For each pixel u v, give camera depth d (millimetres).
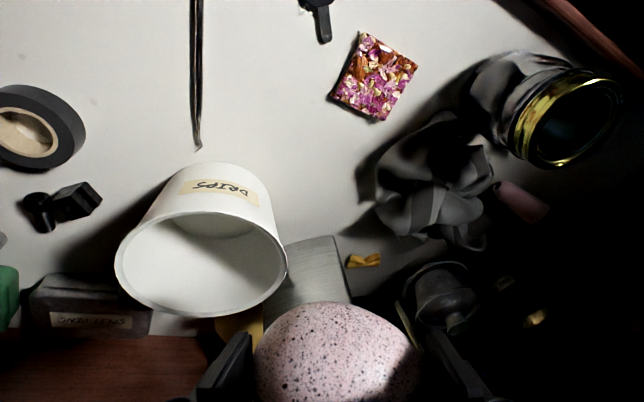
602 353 509
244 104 253
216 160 278
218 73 235
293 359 113
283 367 113
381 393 108
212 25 215
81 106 230
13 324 353
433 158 297
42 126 233
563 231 422
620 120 346
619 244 429
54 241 297
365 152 305
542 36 267
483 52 266
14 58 205
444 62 264
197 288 281
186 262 294
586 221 444
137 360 383
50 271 318
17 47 201
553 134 213
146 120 245
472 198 335
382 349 116
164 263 273
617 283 420
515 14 251
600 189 415
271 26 223
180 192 225
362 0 224
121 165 264
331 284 303
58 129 219
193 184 234
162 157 267
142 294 240
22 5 189
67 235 295
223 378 103
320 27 227
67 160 233
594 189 412
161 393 367
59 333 330
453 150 317
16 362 332
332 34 234
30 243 293
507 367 518
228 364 111
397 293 474
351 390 106
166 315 397
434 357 118
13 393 312
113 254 320
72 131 223
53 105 214
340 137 289
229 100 248
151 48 216
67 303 306
